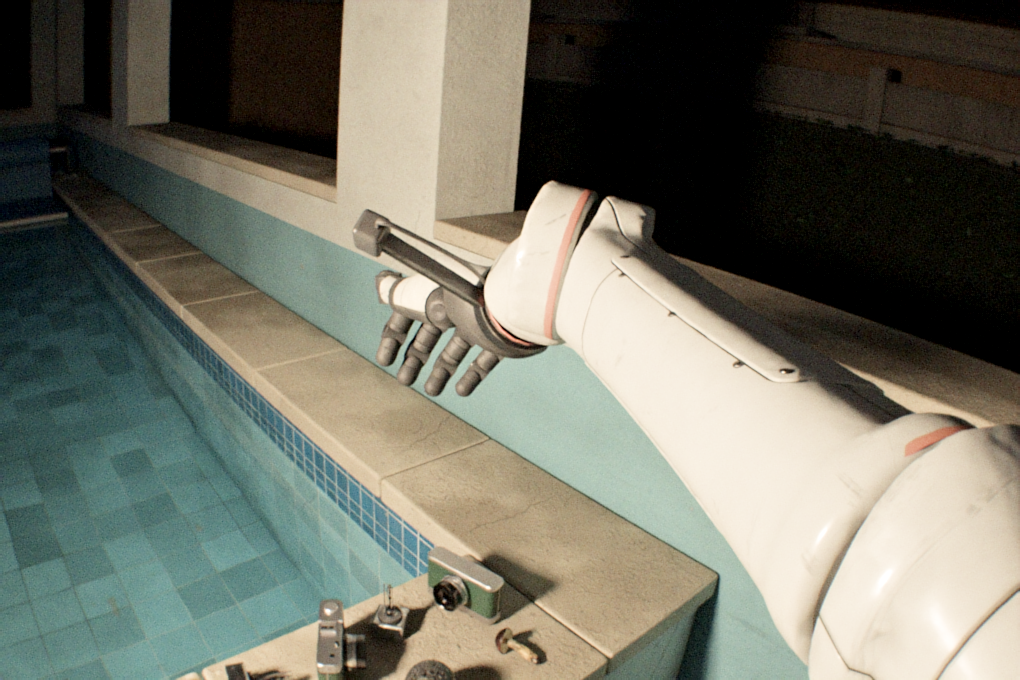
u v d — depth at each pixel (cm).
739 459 19.2
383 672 84.7
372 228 40.6
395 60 145.0
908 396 81.4
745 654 107.7
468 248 138.7
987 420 74.7
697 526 110.8
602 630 95.3
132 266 241.0
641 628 96.0
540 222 37.4
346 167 167.0
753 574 18.1
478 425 147.9
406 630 92.3
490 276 44.7
